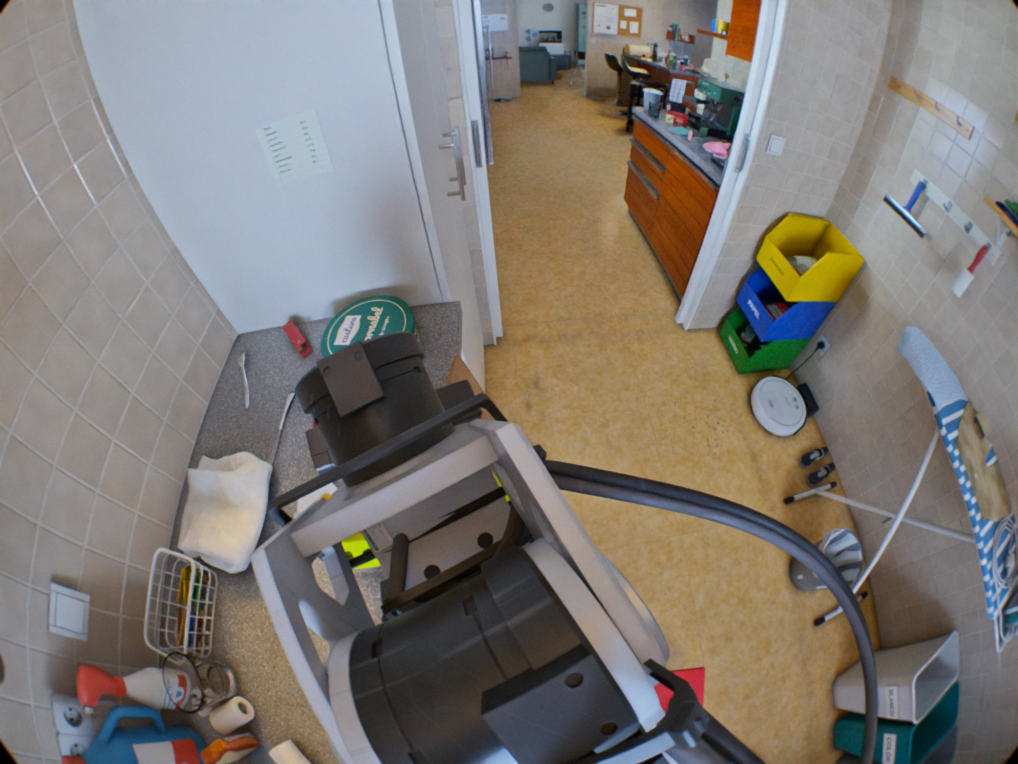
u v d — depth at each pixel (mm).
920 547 730
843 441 1289
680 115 1676
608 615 65
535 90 5654
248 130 412
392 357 137
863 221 1007
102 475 341
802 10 530
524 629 60
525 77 5878
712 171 1326
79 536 259
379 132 472
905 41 372
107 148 295
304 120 426
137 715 170
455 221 962
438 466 97
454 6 665
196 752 217
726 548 1215
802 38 619
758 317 1470
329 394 130
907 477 870
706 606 1094
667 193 1848
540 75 5851
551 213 2649
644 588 1169
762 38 693
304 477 558
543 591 66
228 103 362
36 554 159
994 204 279
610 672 54
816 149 974
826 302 1260
